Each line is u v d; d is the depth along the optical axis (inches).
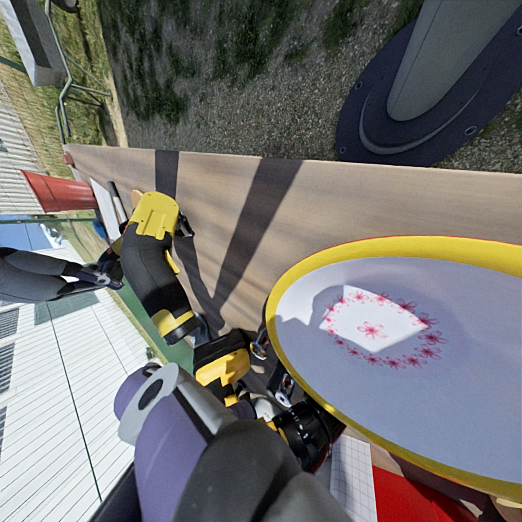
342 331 6.25
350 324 5.94
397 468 7.19
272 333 6.58
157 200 8.45
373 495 6.33
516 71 16.74
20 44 59.86
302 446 5.35
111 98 72.08
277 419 6.07
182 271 14.20
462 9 9.32
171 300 6.07
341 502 6.62
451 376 4.51
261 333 8.26
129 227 6.88
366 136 23.59
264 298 8.71
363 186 4.47
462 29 10.20
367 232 4.79
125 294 27.19
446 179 3.55
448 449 4.21
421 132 19.79
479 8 9.13
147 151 10.79
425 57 12.50
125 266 5.96
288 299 5.84
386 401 5.45
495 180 3.19
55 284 7.31
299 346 6.80
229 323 12.19
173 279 6.67
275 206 6.36
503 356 3.55
